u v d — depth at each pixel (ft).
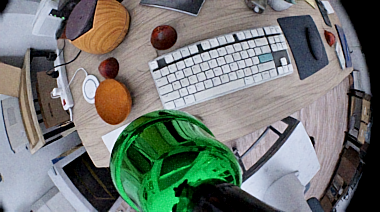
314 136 2.610
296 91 0.735
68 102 1.166
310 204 1.134
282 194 0.695
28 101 0.862
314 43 0.474
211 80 0.815
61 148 2.904
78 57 1.098
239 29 0.750
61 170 1.389
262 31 0.628
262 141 3.201
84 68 1.108
